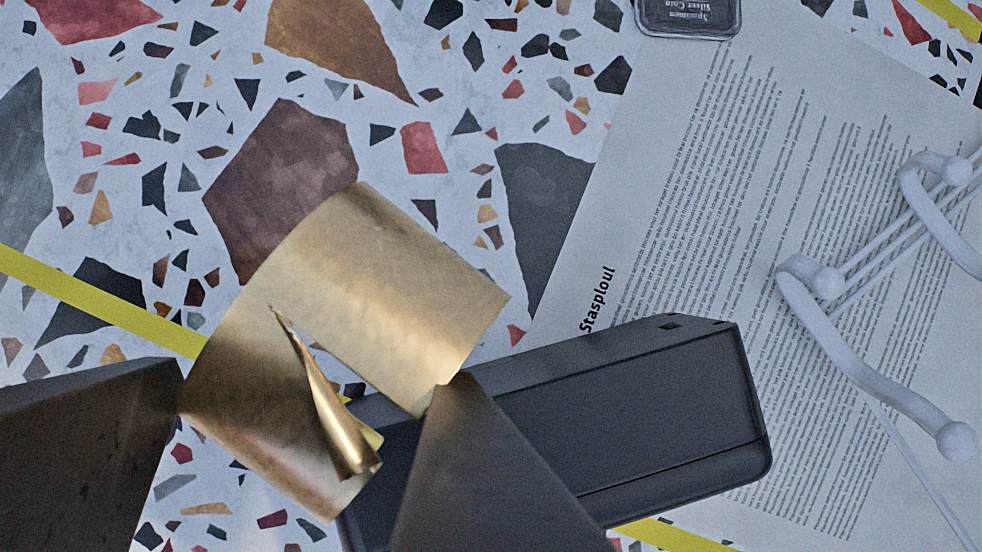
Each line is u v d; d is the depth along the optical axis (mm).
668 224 370
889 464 382
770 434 375
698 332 279
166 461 348
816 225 377
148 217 347
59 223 343
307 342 354
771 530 376
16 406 87
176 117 348
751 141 373
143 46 346
